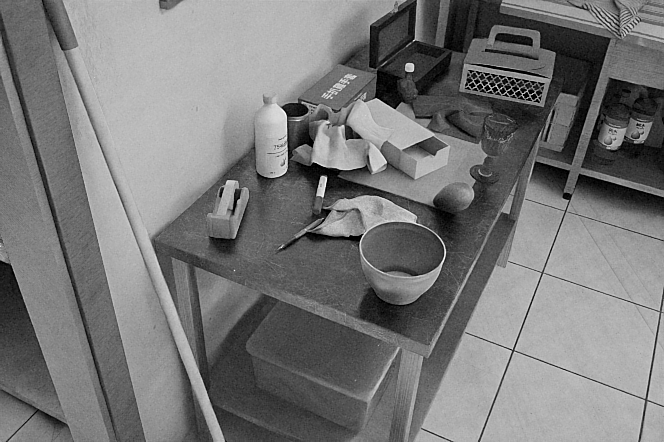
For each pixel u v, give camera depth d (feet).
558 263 8.422
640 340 7.495
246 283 4.537
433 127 5.956
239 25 5.017
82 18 3.606
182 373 5.911
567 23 7.890
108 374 4.777
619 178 8.915
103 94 3.932
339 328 6.491
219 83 5.015
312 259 4.630
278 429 5.619
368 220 4.776
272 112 5.023
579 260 8.480
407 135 5.493
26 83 3.335
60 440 6.289
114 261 4.524
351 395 5.903
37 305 4.402
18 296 6.871
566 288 8.084
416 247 4.479
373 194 5.221
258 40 5.333
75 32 3.592
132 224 4.018
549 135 9.276
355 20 6.969
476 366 7.135
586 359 7.260
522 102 6.403
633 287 8.144
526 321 7.652
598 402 6.835
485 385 6.951
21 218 3.880
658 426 6.640
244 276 4.504
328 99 5.861
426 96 6.422
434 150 5.576
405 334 4.142
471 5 10.086
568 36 9.945
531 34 6.284
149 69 4.238
